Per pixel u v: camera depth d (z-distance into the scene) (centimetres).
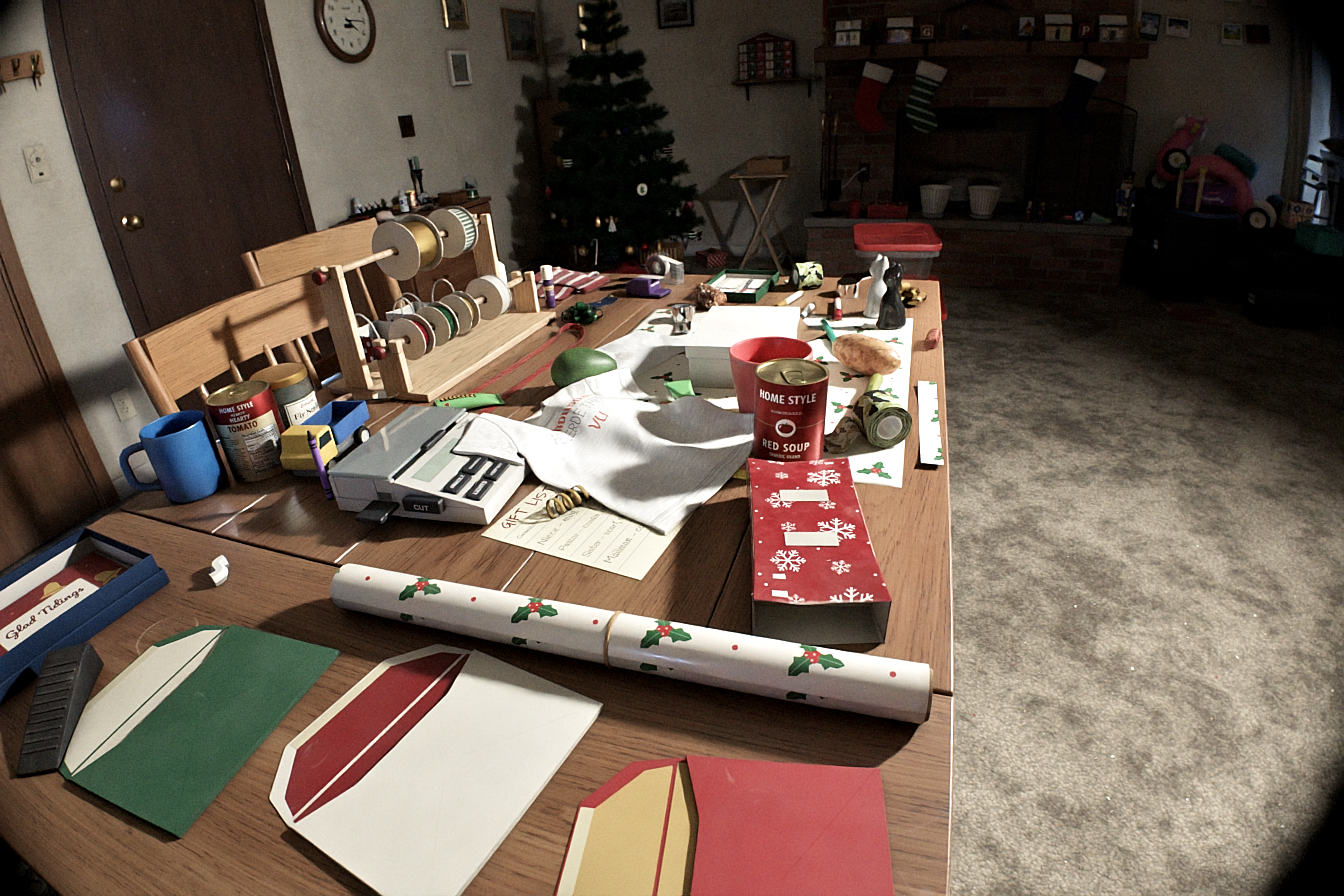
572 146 396.2
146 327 240.6
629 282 146.9
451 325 110.6
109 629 59.6
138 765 45.1
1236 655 135.7
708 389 99.5
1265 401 240.9
